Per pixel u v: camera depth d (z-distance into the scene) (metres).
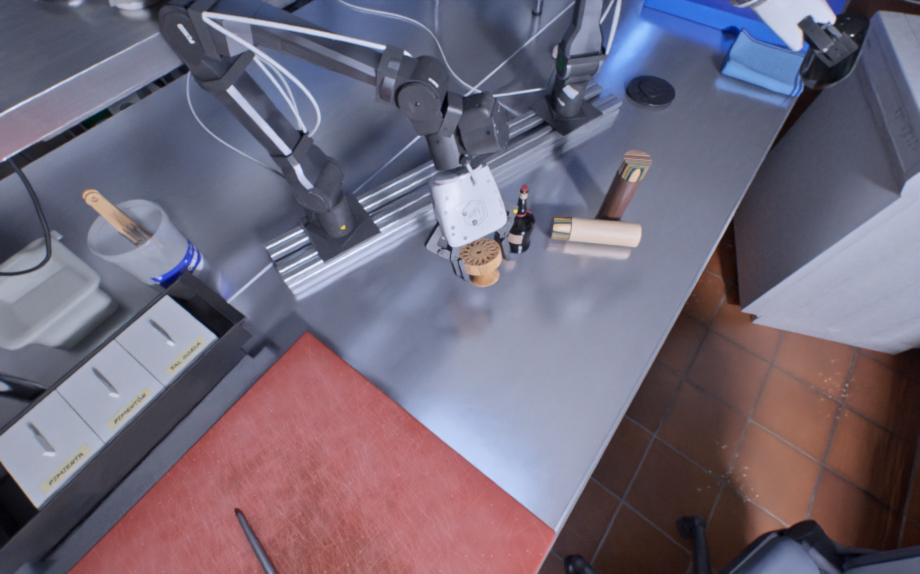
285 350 0.744
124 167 0.980
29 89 0.471
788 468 1.381
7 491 0.632
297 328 0.766
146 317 0.692
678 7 1.251
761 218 1.602
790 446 1.415
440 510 0.576
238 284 0.815
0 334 0.656
